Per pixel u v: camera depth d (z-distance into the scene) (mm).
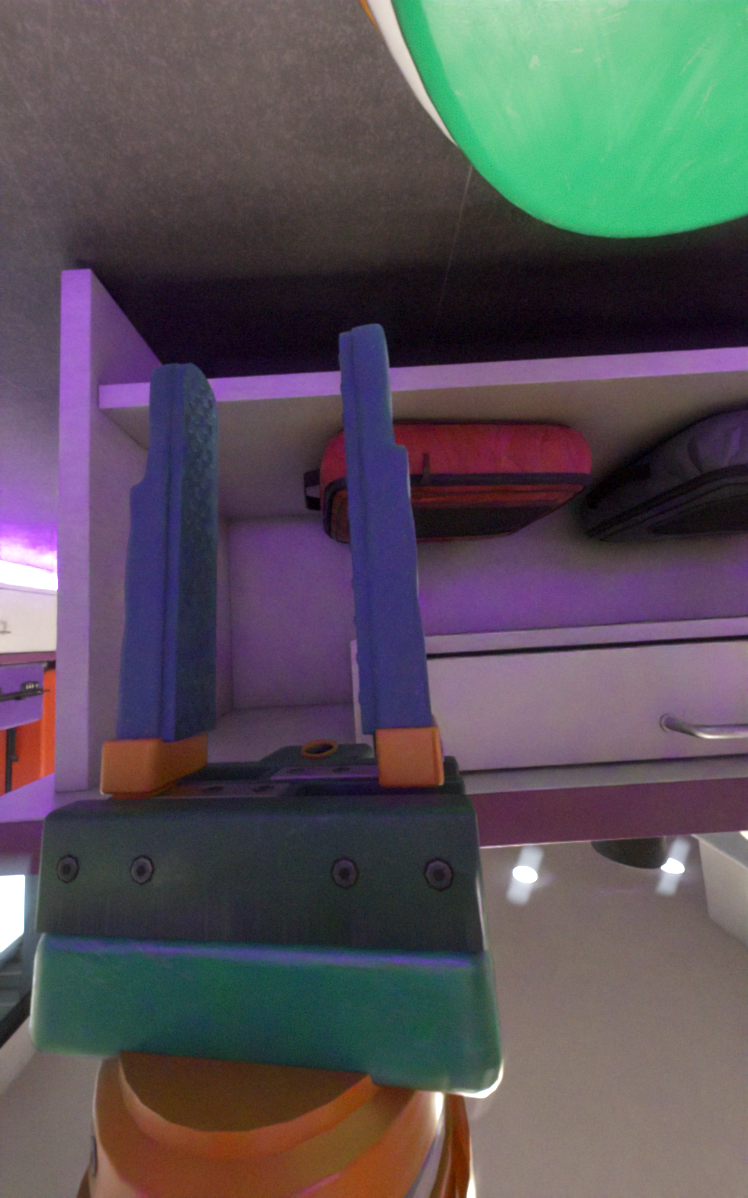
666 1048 1978
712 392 404
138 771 77
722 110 159
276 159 306
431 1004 55
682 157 175
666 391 397
